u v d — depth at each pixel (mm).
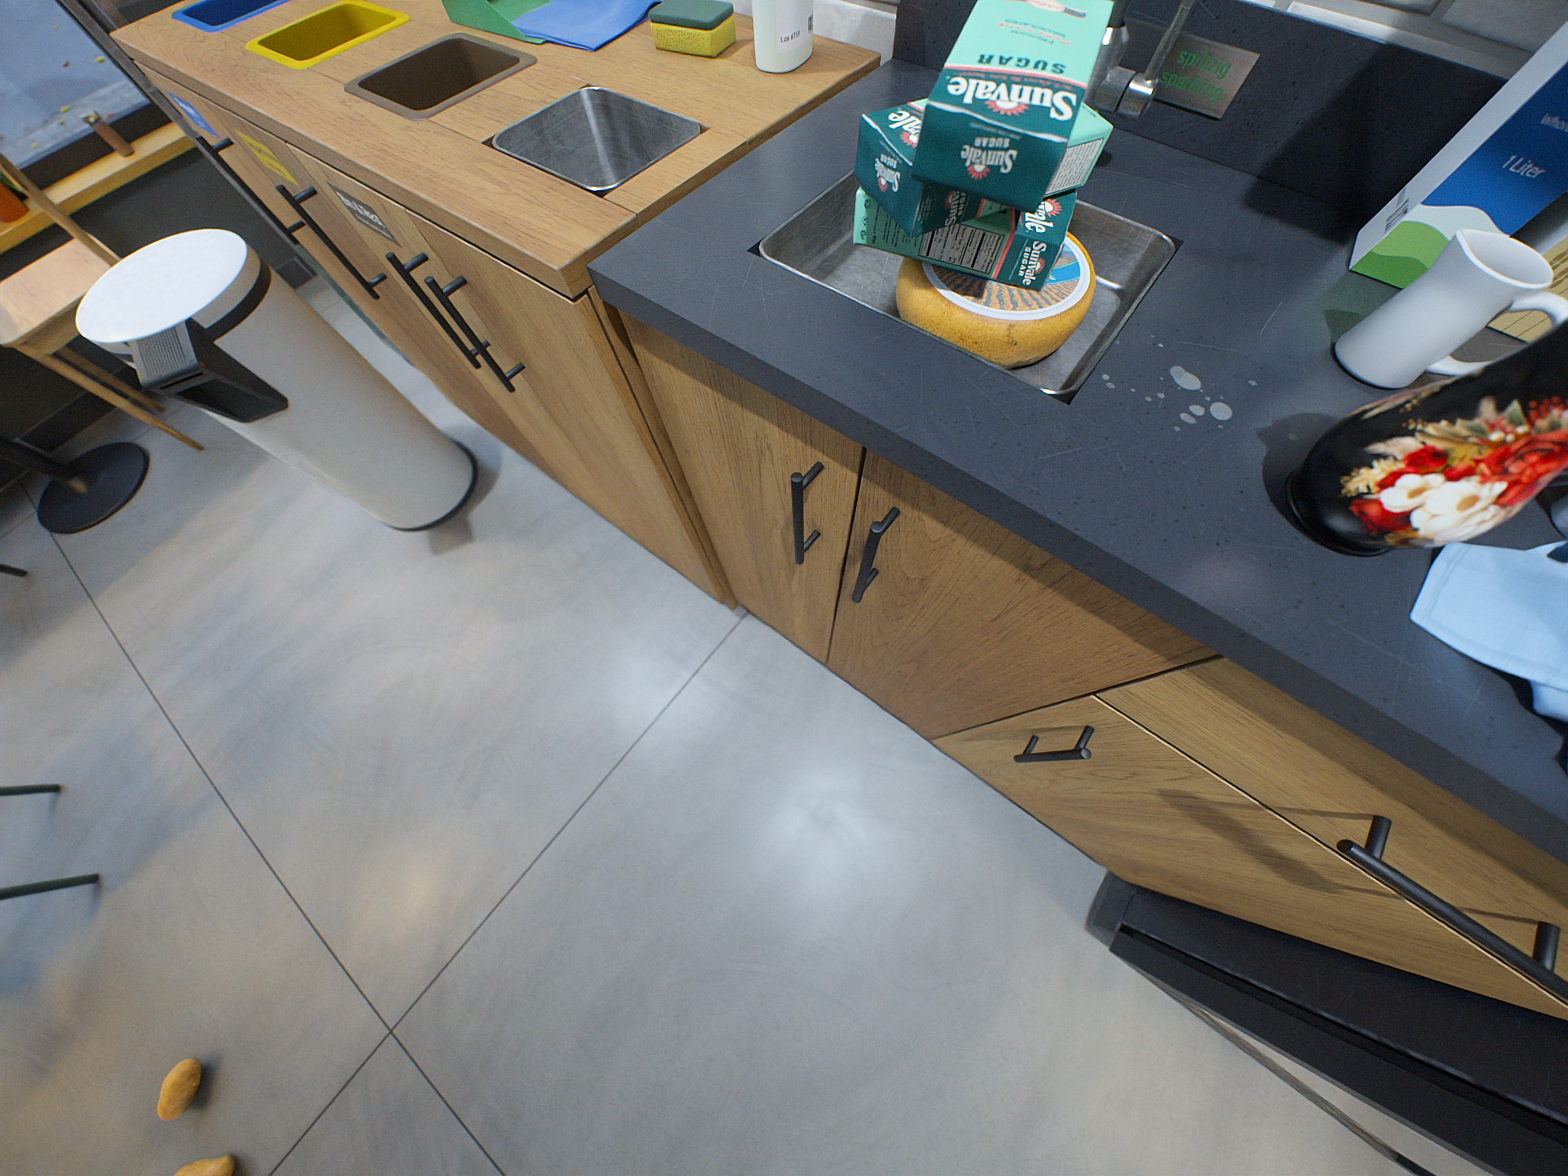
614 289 391
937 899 1017
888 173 313
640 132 522
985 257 357
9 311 1153
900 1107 885
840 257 466
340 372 1012
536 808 1100
